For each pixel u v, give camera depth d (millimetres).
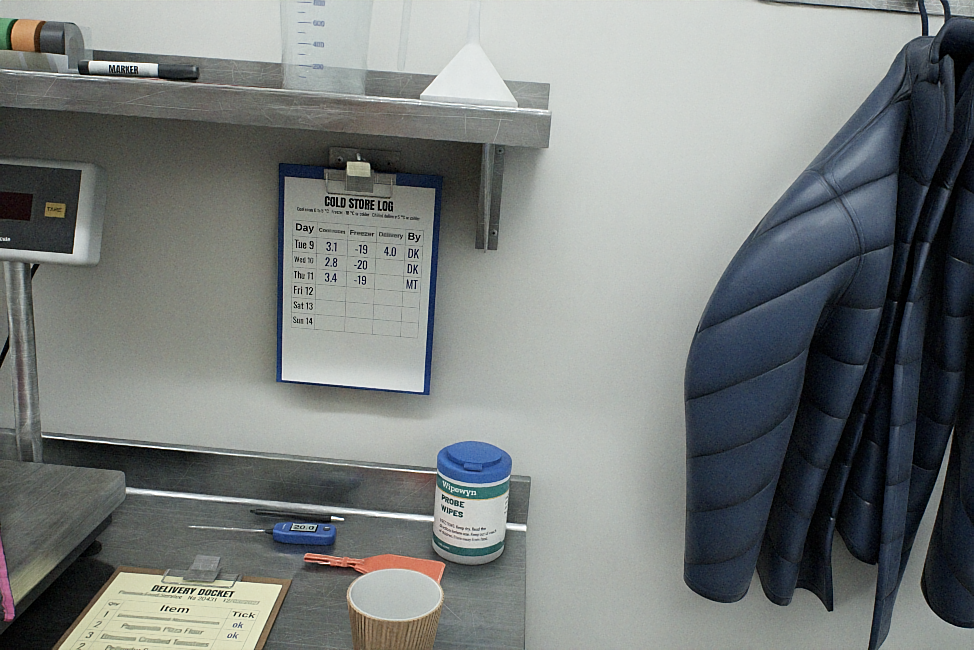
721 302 1056
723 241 1205
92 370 1302
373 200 1180
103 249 1252
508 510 1292
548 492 1316
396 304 1216
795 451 1159
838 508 1152
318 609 1057
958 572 1157
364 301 1217
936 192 1032
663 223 1202
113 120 1203
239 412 1307
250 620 1016
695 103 1159
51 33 1045
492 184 1194
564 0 1133
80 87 945
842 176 1016
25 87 948
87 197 1087
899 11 1114
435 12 1145
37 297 1276
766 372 1044
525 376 1270
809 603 1343
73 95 948
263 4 1153
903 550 1231
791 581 1197
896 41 1126
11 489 1076
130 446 1296
